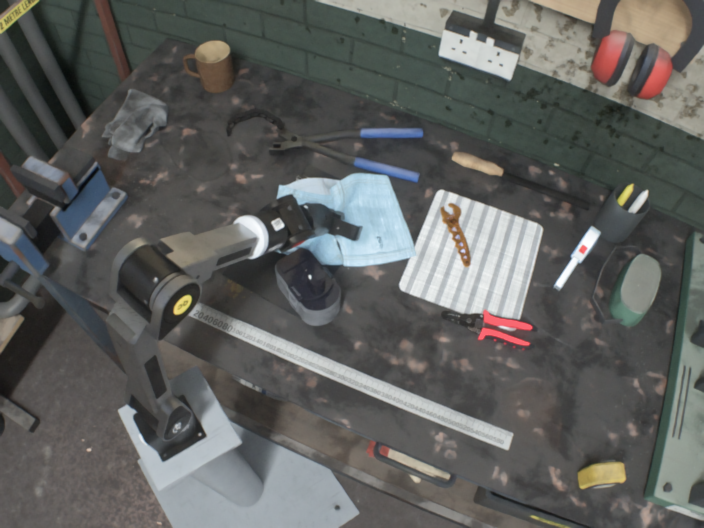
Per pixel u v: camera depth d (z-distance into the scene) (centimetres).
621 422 89.3
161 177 112.0
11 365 180.2
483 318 97.6
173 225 106.1
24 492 158.2
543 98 105.6
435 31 103.9
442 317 97.6
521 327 96.6
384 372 92.9
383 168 112.7
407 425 88.4
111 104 122.7
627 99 96.6
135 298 62.5
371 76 120.7
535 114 109.7
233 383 160.1
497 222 109.2
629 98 96.2
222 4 120.3
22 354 182.6
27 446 166.1
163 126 119.4
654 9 74.2
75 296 130.8
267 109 122.8
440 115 121.6
